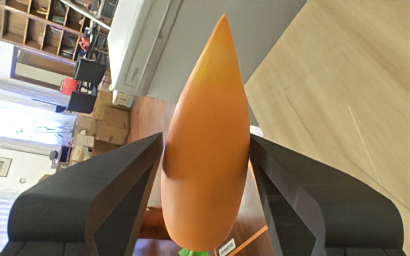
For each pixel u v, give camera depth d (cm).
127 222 10.9
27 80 774.9
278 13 109.5
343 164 30.9
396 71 28.2
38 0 639.2
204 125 11.5
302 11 41.9
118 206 11.4
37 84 787.2
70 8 663.1
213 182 12.2
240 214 163.8
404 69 27.6
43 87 799.0
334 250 7.0
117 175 8.9
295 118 38.4
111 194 8.5
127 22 106.6
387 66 29.1
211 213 12.8
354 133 30.6
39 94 801.6
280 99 41.8
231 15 104.6
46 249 7.0
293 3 109.2
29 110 819.8
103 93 453.4
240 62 115.7
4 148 693.0
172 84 112.0
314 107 36.1
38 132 726.3
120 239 10.5
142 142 12.4
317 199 7.5
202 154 11.8
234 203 13.2
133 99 446.9
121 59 100.9
